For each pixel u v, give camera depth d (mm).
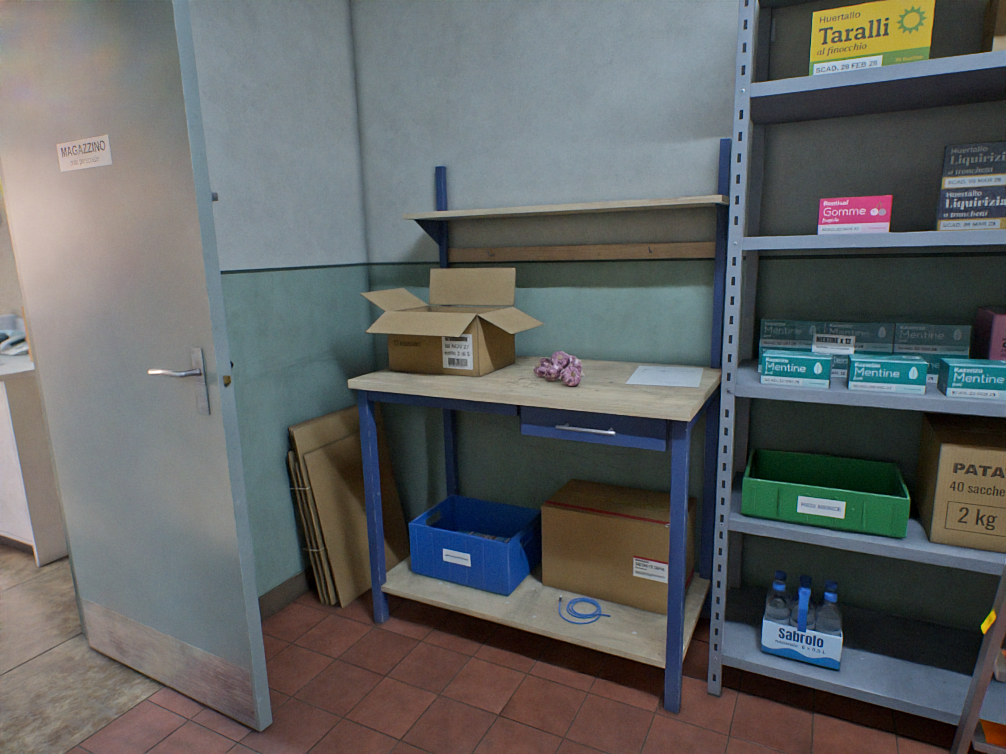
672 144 2059
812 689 1891
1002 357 1568
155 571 1877
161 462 1752
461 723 1796
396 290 2395
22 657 2150
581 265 2279
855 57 1470
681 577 1721
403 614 2340
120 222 1634
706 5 1937
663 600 2016
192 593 1803
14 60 1726
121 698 1937
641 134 2097
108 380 1803
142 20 1447
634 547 2028
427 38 2381
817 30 1491
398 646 2152
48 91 1677
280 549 2381
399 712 1845
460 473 2704
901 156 1788
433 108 2427
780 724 1758
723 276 2031
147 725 1822
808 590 1767
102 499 1947
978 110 1692
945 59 1350
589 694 1897
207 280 1516
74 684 2007
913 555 1562
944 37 1695
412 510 2866
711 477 2155
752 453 1940
